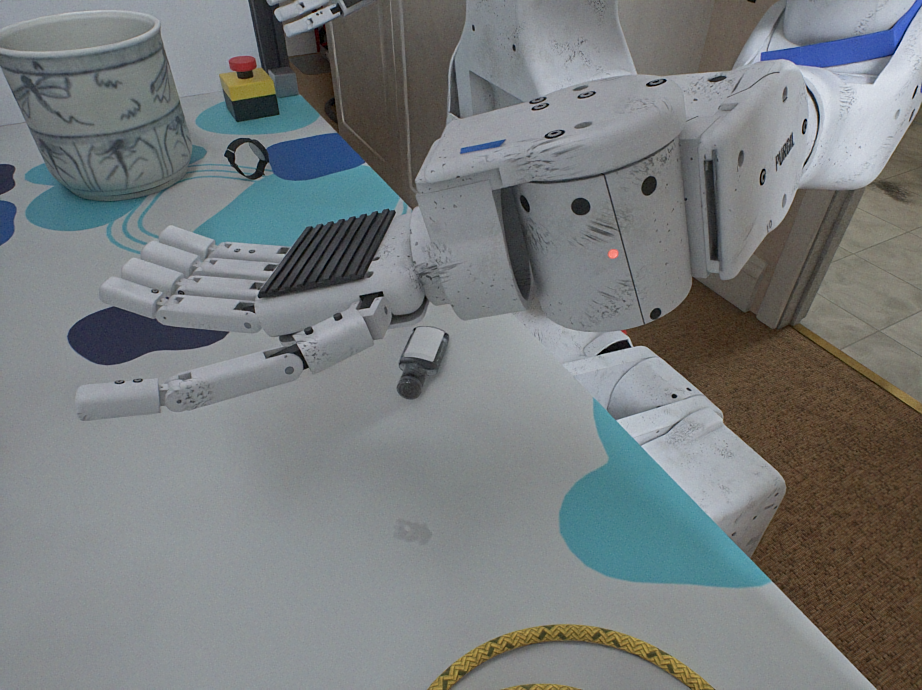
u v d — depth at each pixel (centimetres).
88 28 77.5
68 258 67.1
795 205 164.2
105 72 67.1
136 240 69.9
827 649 36.1
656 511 43.1
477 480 45.1
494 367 54.2
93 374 53.4
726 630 36.9
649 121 23.7
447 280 28.8
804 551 127.6
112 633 36.7
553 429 48.8
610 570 39.8
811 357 172.5
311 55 379.0
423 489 44.5
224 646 36.1
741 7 160.1
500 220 27.5
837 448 148.1
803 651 36.0
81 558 40.4
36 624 37.1
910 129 294.8
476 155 25.6
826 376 166.8
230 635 36.6
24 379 52.9
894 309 189.1
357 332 27.2
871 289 196.9
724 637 36.6
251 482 44.9
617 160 24.0
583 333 121.1
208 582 39.1
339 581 39.2
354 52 236.4
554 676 34.9
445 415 49.9
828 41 46.8
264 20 99.7
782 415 156.1
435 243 28.3
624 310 28.3
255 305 31.1
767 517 102.3
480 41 59.9
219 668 35.2
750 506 94.6
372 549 40.9
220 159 85.9
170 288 33.6
